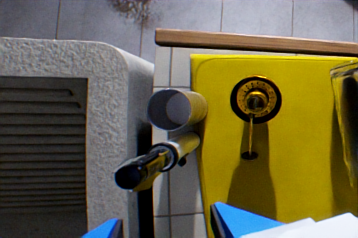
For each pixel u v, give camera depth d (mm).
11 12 820
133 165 138
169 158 188
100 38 938
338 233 68
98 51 255
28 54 229
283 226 83
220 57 302
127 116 264
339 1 1333
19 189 349
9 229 383
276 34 1206
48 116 273
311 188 334
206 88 294
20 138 282
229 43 306
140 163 145
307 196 331
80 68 247
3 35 808
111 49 260
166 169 190
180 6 1057
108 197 250
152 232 323
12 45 224
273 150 319
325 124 346
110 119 256
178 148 205
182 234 275
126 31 975
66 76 242
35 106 259
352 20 1354
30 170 326
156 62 277
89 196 243
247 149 308
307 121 337
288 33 1227
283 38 331
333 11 1317
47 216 409
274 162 318
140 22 996
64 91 259
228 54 307
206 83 295
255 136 312
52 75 237
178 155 200
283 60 330
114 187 253
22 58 227
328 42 353
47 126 283
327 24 1302
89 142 247
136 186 136
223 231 96
